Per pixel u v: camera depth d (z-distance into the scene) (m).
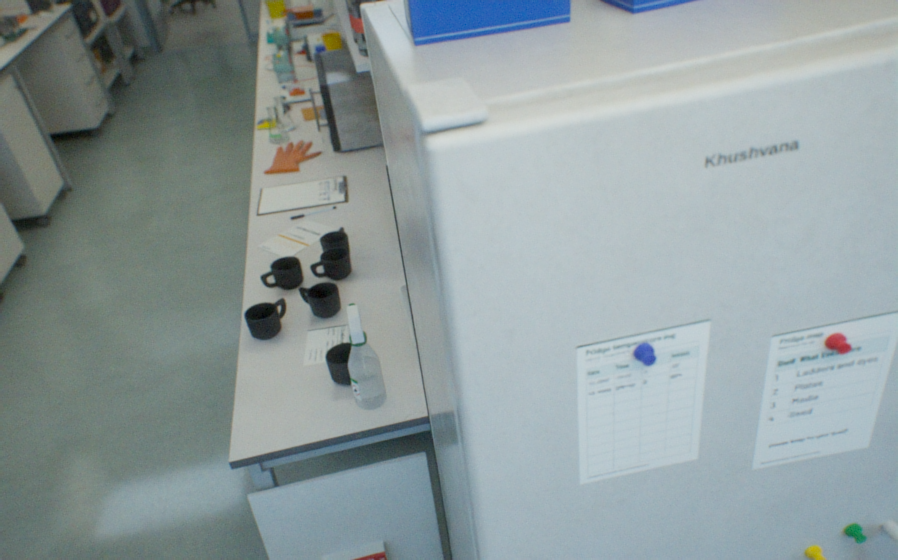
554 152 0.639
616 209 0.683
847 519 1.009
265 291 2.085
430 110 0.625
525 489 0.861
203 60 7.931
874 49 0.662
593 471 0.867
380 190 2.584
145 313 3.758
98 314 3.799
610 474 0.875
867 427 0.916
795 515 0.985
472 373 0.753
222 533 2.518
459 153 0.621
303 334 1.884
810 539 1.018
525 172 0.643
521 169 0.641
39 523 2.666
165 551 2.488
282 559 1.691
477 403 0.776
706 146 0.667
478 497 0.854
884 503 1.004
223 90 6.950
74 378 3.359
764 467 0.922
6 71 4.656
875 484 0.980
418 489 1.666
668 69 0.690
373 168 2.757
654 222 0.699
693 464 0.896
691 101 0.641
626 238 0.702
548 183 0.654
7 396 3.305
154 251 4.326
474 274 0.689
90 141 6.058
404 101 0.708
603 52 0.746
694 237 0.718
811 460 0.932
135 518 2.624
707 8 0.830
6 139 4.433
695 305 0.764
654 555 0.975
